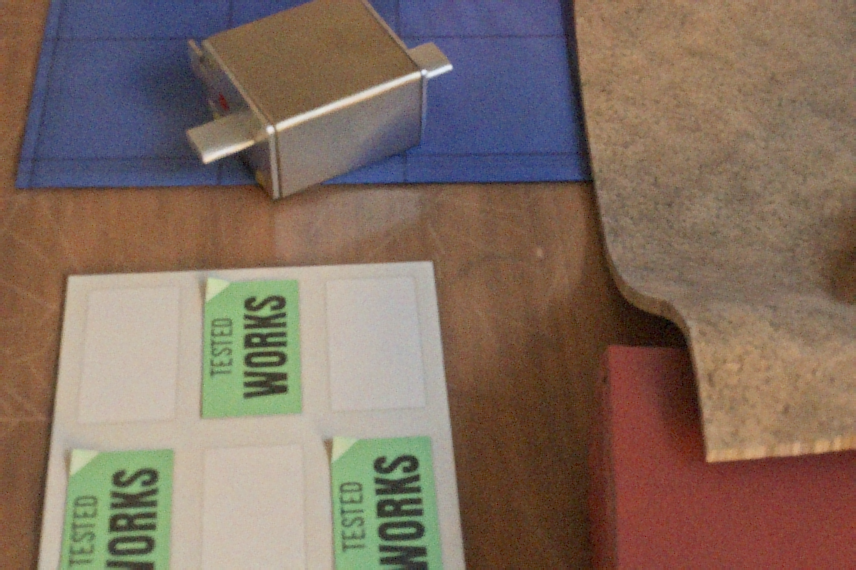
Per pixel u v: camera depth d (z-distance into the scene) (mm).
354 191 428
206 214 421
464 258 413
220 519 354
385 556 348
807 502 317
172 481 360
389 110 419
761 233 416
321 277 404
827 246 413
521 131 444
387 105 417
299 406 375
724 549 309
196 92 451
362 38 424
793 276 402
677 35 469
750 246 412
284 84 411
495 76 460
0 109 446
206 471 362
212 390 377
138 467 362
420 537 351
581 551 353
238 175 429
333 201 426
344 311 396
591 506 350
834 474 322
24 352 387
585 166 435
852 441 316
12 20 473
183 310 395
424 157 436
